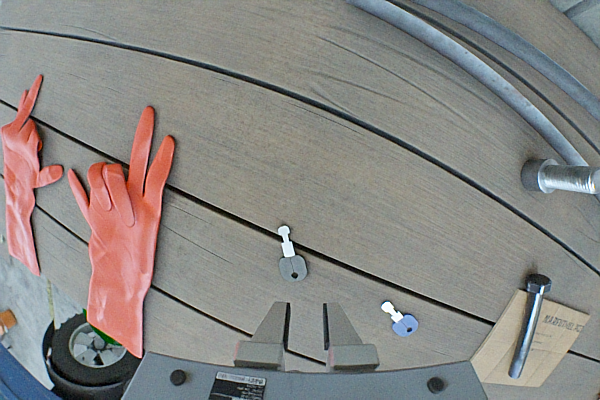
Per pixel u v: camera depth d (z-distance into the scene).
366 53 0.155
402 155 0.167
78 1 0.166
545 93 0.138
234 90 0.172
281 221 0.188
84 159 0.200
